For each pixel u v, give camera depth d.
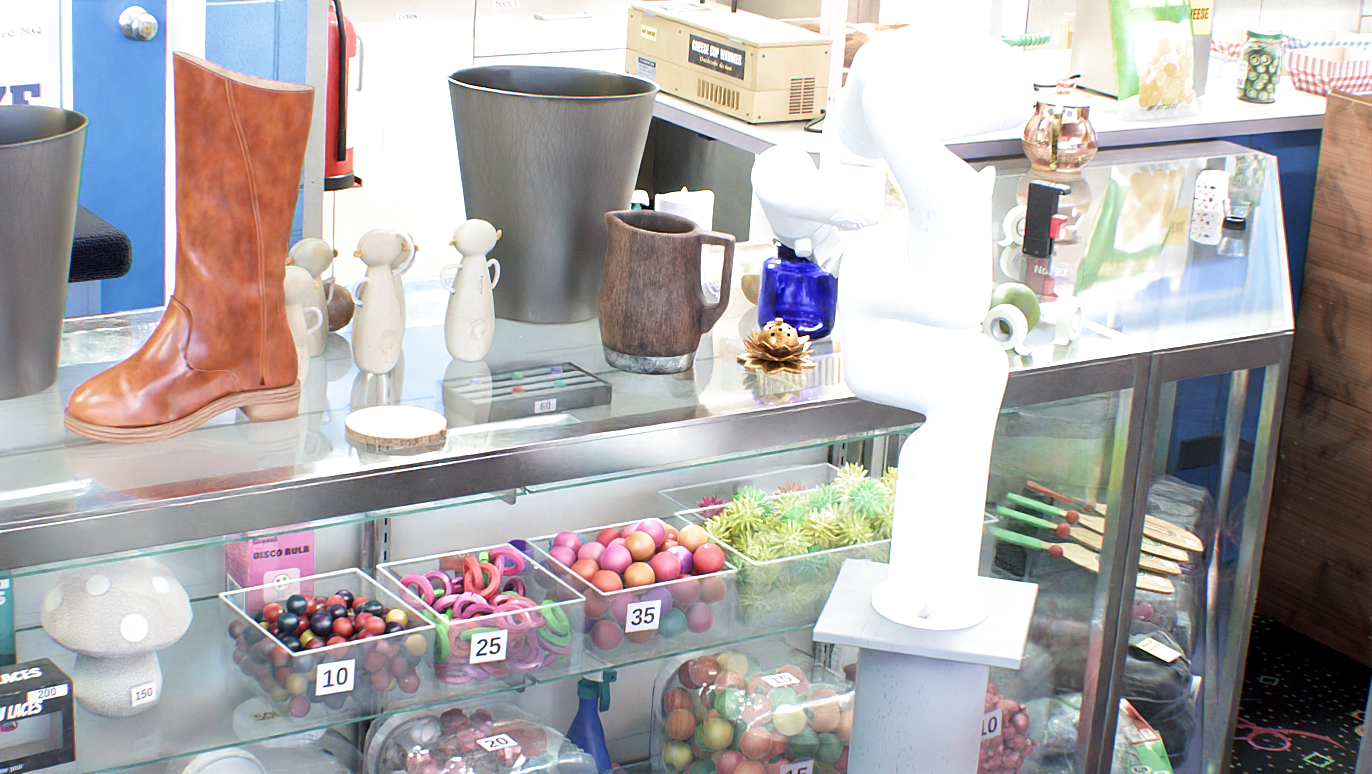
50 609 2.828
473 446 2.746
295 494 2.597
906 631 2.649
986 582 2.793
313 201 5.290
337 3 5.349
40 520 2.444
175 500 2.520
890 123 2.458
